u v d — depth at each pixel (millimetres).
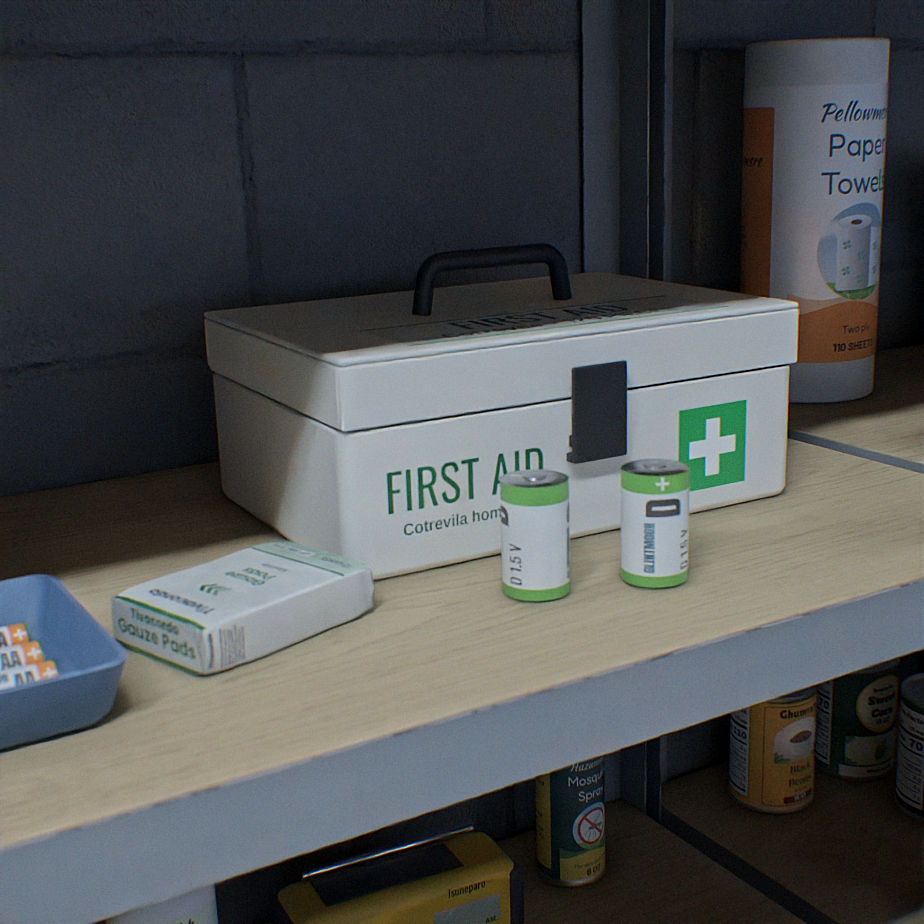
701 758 1284
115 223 889
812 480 856
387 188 987
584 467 743
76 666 581
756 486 809
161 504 849
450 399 692
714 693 616
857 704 1223
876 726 1229
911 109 1250
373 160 976
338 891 929
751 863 1115
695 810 1201
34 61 841
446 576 702
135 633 610
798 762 1181
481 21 999
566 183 1068
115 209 887
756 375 791
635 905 1062
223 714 548
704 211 1147
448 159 1008
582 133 1060
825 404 1066
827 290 1044
